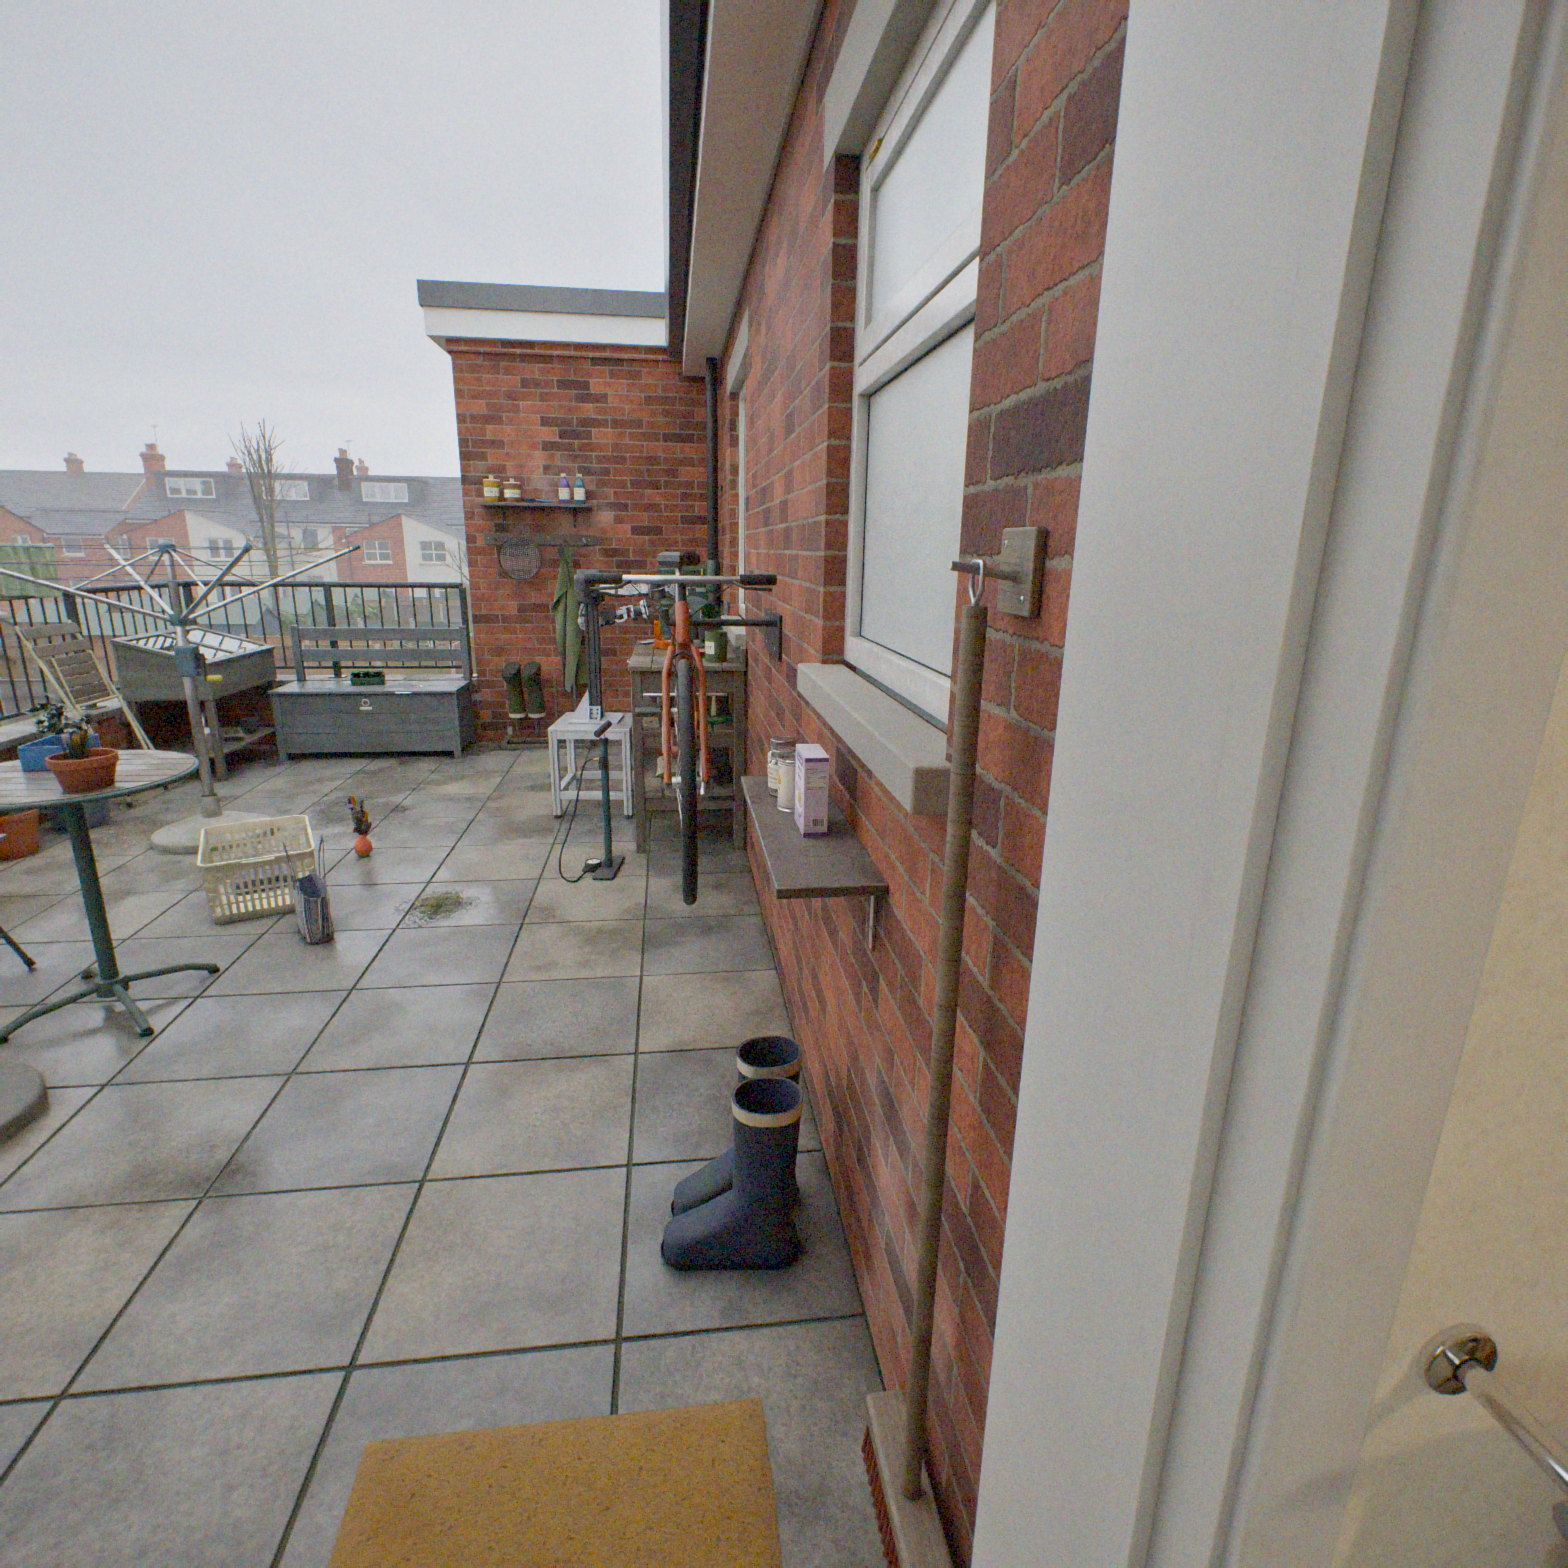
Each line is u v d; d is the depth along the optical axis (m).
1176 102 0.442
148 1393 1.409
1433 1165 0.386
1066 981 0.587
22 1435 1.340
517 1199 1.839
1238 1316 0.412
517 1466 1.296
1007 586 0.823
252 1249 1.698
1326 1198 0.368
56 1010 2.545
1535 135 0.267
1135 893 0.496
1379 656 0.322
